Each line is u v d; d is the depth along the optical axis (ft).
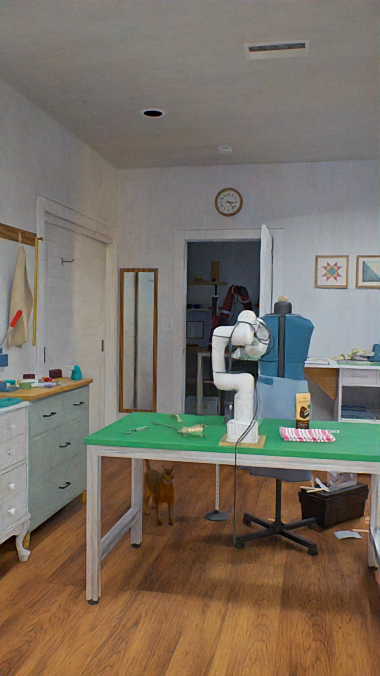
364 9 8.805
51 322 14.431
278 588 8.954
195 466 16.188
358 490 12.056
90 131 15.007
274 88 11.979
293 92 12.175
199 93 12.321
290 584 9.094
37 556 9.996
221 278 23.683
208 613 8.166
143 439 8.222
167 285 18.691
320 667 6.918
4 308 12.024
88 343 17.272
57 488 11.336
